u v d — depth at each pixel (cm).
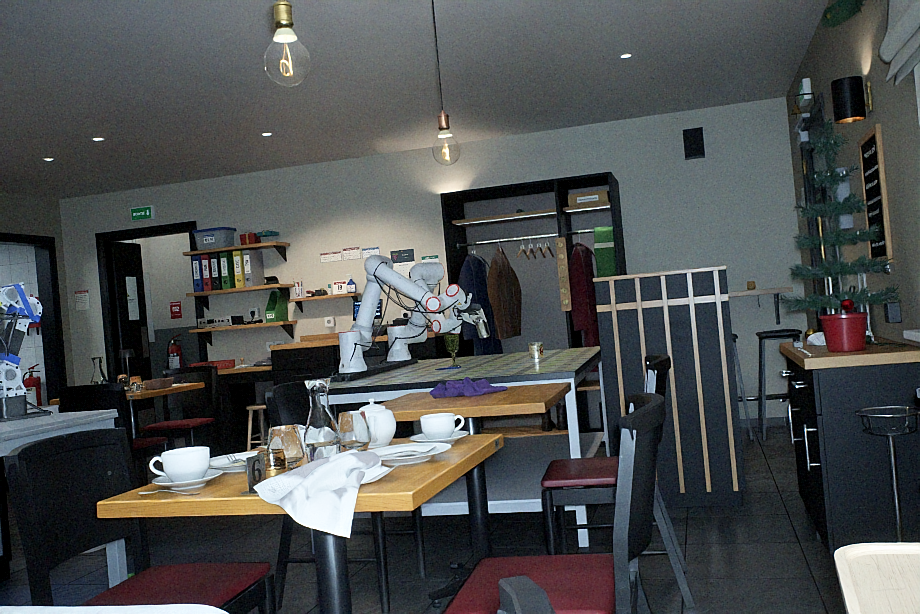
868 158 377.3
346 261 756.9
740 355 675.1
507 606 72.8
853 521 312.2
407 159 741.5
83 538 226.5
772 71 582.0
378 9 399.5
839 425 312.9
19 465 203.1
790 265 664.9
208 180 789.8
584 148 703.4
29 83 462.8
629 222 695.1
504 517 455.2
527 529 426.3
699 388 436.5
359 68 489.7
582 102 622.4
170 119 565.3
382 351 688.8
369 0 387.3
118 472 240.6
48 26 383.8
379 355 691.7
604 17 439.6
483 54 484.3
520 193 701.2
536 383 383.9
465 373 423.4
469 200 716.2
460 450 207.8
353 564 392.2
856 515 311.9
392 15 409.0
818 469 324.4
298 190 767.5
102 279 817.6
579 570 199.7
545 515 308.9
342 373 457.3
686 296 438.6
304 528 471.0
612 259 664.6
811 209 329.1
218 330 768.7
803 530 381.9
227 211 785.4
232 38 420.9
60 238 827.5
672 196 686.4
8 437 245.6
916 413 284.5
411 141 705.8
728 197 675.7
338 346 702.7
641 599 209.7
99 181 756.8
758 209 670.2
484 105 604.7
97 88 482.8
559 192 657.1
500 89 564.7
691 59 533.7
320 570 203.5
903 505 307.9
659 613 297.9
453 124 656.5
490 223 713.0
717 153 677.3
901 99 316.4
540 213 670.9
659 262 689.6
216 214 788.2
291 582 373.3
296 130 629.4
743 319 674.1
